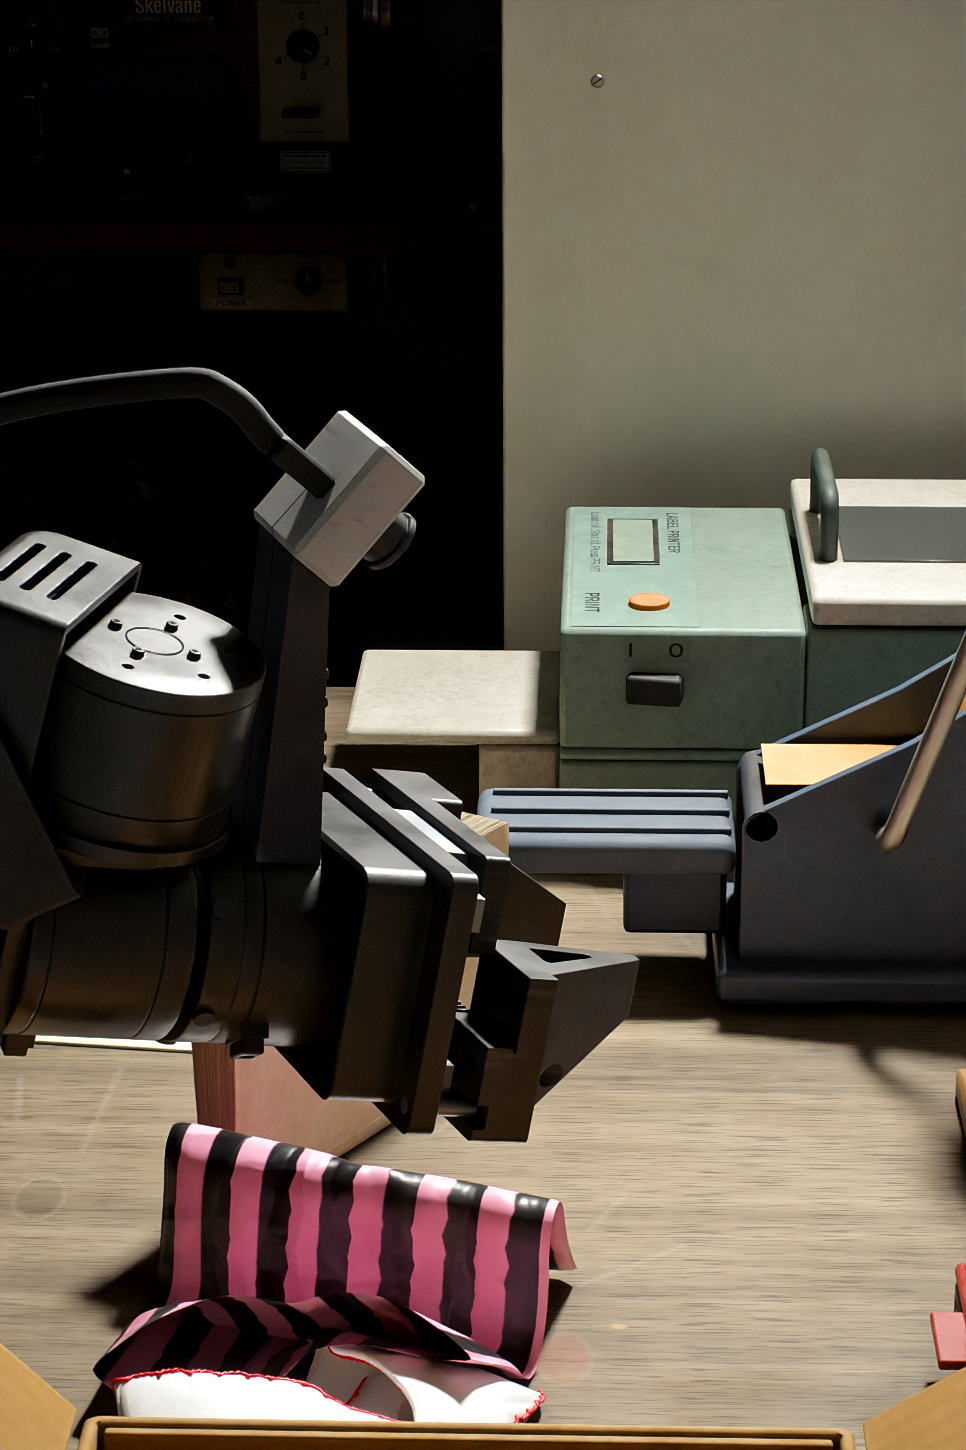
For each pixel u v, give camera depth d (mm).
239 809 824
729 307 1687
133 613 792
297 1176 1114
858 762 1371
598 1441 855
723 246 1675
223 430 4189
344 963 812
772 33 1635
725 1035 1340
